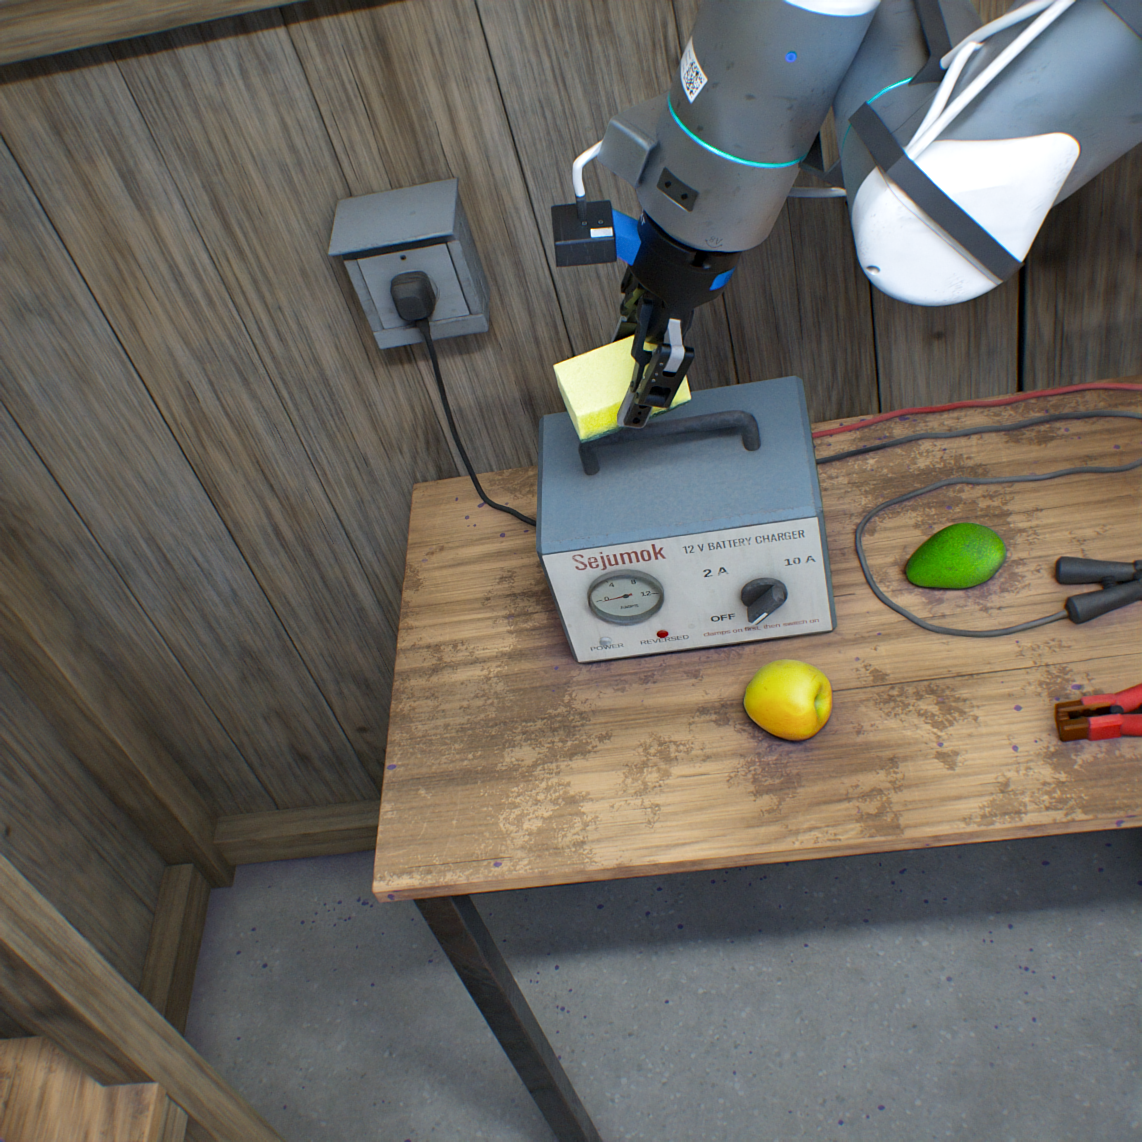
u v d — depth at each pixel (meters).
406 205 1.334
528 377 1.530
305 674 1.922
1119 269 1.418
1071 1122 1.729
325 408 1.566
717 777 1.254
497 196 1.363
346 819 2.133
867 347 1.495
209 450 1.615
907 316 1.464
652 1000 1.943
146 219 1.387
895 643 1.304
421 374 1.530
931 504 1.399
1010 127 0.780
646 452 1.279
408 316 1.354
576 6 1.222
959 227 0.804
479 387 1.541
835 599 1.350
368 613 1.825
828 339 1.487
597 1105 1.867
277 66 1.266
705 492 1.232
